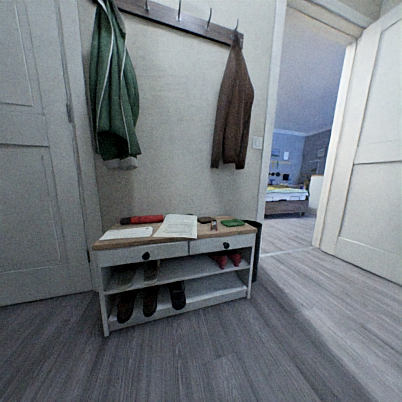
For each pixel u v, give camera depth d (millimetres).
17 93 632
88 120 706
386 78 995
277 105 3220
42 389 465
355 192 1172
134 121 758
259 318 718
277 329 666
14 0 584
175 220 851
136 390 466
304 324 691
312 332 655
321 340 622
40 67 636
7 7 580
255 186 1074
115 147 685
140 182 837
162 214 909
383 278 1034
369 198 1094
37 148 688
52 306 767
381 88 1019
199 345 596
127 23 692
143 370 515
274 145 4820
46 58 636
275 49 915
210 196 982
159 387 474
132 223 767
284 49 1854
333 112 3501
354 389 476
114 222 835
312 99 2965
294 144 5052
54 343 595
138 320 678
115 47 595
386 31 989
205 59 819
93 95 594
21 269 756
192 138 878
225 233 696
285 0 877
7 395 451
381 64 1015
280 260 1249
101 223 816
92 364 530
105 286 609
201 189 954
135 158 724
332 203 1326
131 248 573
